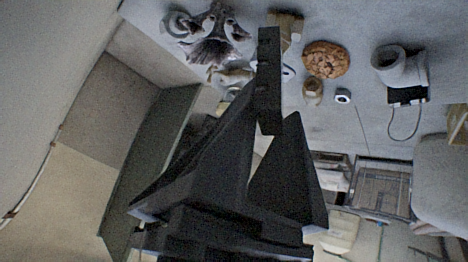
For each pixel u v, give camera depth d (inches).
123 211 74.71
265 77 3.85
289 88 16.84
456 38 7.33
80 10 5.25
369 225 145.46
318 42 10.73
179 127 74.46
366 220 143.75
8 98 4.26
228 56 11.26
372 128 59.43
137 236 4.10
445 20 6.90
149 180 71.56
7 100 4.28
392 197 71.66
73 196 73.99
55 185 68.97
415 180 46.39
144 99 97.11
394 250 126.90
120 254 63.13
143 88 96.45
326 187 113.44
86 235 76.63
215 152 2.90
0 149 6.19
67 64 9.24
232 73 16.27
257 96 3.74
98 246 79.98
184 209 2.52
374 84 11.65
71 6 4.34
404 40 7.95
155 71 85.16
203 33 14.33
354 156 87.65
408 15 7.03
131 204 5.18
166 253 2.81
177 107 82.46
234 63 16.59
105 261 81.63
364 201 79.76
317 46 10.76
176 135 73.30
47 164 67.04
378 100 12.82
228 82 17.37
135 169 82.93
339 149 87.54
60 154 70.79
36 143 13.82
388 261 126.43
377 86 11.65
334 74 11.64
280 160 5.14
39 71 5.11
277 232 2.99
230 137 3.24
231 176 2.87
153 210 3.28
